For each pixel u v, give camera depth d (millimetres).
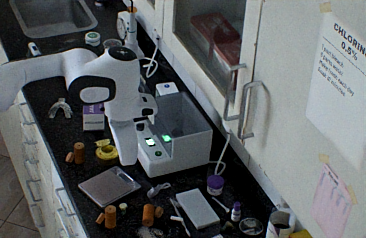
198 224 2212
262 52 1427
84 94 1785
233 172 2428
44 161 2725
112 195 2288
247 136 1530
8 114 3365
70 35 3041
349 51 1156
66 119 2600
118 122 1923
